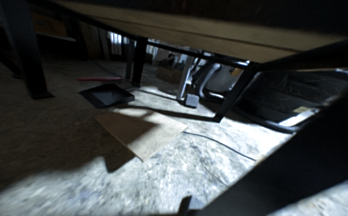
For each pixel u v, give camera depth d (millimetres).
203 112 669
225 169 317
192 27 159
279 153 72
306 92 564
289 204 81
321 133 59
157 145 254
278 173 77
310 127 60
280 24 56
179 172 272
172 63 2878
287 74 595
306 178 70
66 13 297
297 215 251
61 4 264
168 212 196
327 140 59
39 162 215
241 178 93
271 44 138
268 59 223
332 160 61
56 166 216
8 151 218
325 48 104
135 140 264
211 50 310
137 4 87
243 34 132
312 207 279
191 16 73
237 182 96
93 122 351
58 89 477
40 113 328
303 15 51
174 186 239
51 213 161
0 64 550
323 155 62
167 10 78
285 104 638
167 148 332
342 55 97
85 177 211
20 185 179
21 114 307
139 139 269
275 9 54
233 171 318
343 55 96
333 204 304
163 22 175
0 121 272
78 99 447
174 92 900
